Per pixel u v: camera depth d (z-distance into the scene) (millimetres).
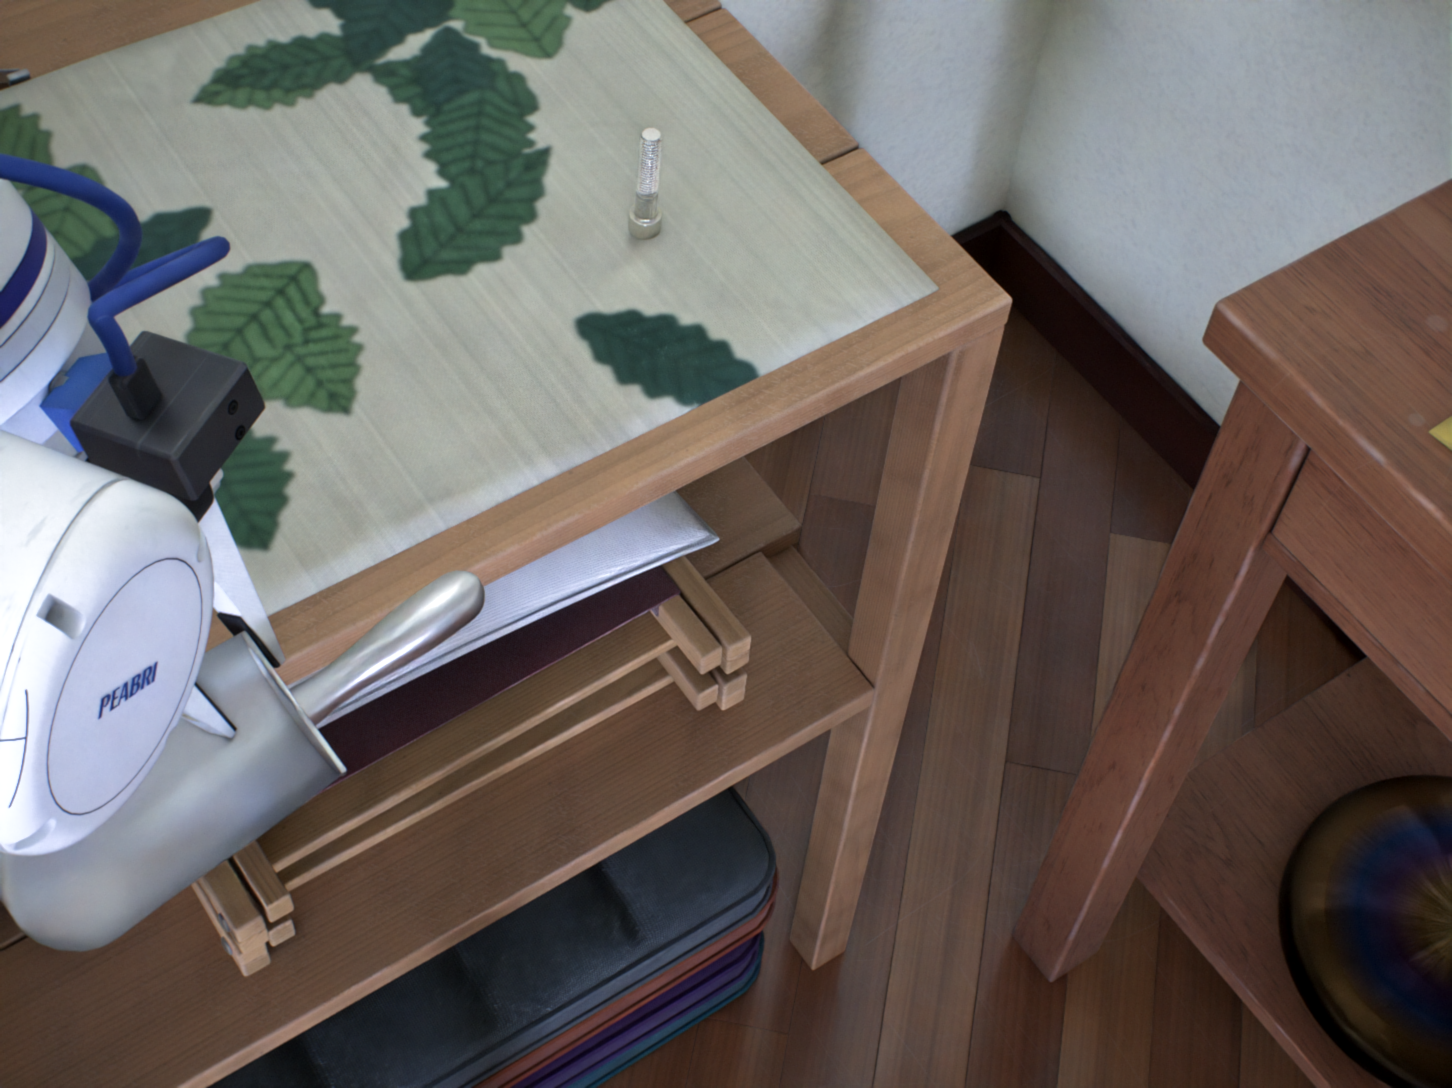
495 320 1024
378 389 994
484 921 1235
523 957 1460
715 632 1272
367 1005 1430
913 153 1951
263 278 1031
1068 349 2113
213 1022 1176
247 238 1047
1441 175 1589
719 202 1083
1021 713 1873
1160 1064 1682
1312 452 1118
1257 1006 1549
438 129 1102
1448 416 1056
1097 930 1674
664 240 1064
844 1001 1697
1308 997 1542
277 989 1190
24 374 643
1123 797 1465
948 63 1877
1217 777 1661
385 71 1126
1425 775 1649
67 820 511
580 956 1463
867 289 1053
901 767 1832
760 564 1390
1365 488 1056
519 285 1039
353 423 980
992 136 2012
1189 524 1242
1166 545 1997
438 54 1137
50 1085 1148
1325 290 1104
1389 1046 1508
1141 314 2004
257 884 1154
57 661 478
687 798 1283
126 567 495
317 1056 1409
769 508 1418
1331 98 1654
